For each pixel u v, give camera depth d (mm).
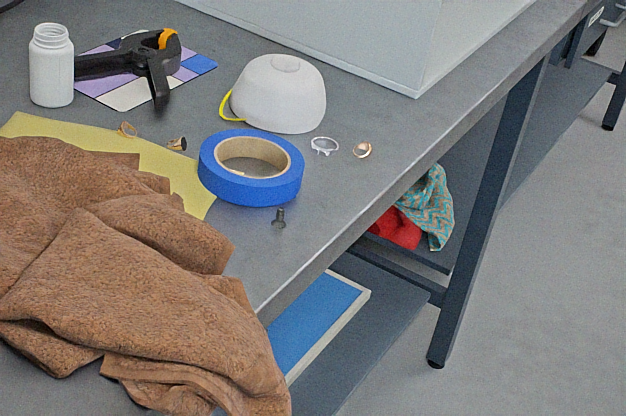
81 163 912
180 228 832
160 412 725
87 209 862
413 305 1943
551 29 1472
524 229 2629
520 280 2434
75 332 726
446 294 2001
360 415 1967
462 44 1342
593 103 3349
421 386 2064
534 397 2092
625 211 2790
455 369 2125
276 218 937
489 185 1826
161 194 903
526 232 2618
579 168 2956
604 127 3198
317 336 1793
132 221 840
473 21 1417
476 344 2205
